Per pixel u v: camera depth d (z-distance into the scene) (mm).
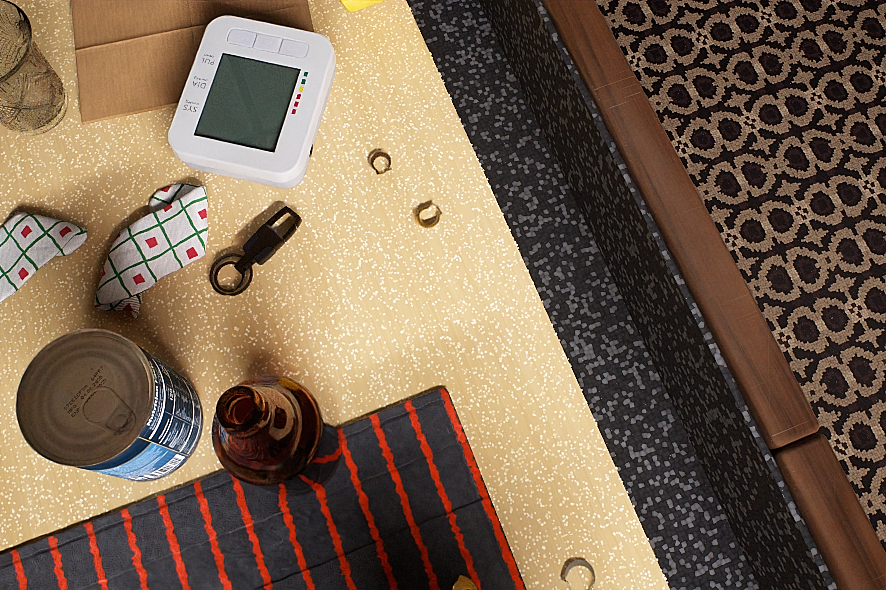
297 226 648
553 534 582
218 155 631
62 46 708
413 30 713
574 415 608
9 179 668
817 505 540
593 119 643
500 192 763
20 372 617
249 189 665
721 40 1572
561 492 591
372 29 713
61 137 680
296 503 585
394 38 710
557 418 608
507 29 771
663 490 679
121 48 702
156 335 627
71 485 591
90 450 490
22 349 623
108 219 657
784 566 590
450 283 640
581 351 716
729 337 576
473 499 587
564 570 574
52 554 573
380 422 604
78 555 573
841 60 1559
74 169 671
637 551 578
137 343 625
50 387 502
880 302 1407
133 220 656
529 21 704
